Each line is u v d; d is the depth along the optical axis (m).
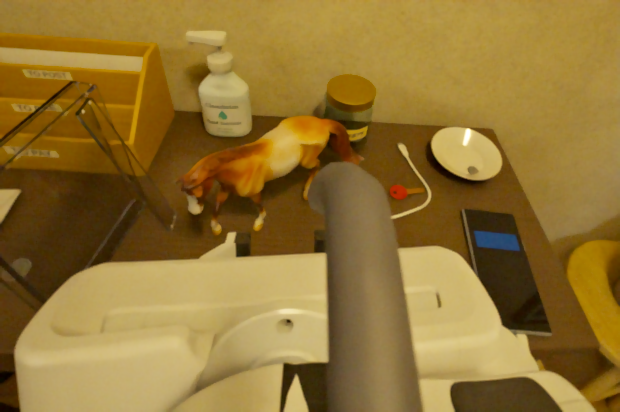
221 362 0.128
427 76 0.567
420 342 0.135
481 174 0.521
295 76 0.556
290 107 0.596
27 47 0.468
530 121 0.642
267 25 0.497
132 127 0.434
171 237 0.408
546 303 0.399
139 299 0.151
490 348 0.140
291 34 0.508
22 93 0.469
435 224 0.464
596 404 0.986
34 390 0.110
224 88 0.483
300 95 0.580
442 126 0.617
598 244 0.866
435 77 0.569
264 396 0.083
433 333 0.139
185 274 0.170
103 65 0.484
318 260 0.187
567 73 0.574
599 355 1.088
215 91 0.483
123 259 0.382
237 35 0.505
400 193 0.493
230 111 0.503
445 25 0.509
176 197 0.449
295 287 0.165
